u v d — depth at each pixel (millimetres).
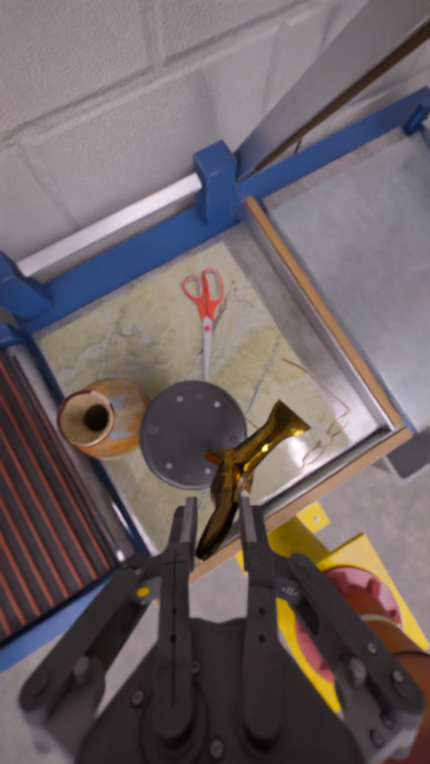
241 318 514
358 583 527
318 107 283
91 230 436
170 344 503
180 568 128
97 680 96
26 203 414
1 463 450
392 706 84
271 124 349
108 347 498
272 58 420
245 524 153
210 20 339
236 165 450
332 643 106
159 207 453
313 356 511
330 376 507
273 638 97
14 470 453
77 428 322
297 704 85
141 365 496
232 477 202
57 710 90
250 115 487
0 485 450
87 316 504
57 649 99
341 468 458
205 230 551
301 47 429
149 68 349
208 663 95
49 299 508
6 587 426
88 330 501
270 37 392
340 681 95
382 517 1284
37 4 259
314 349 513
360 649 97
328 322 483
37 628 409
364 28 216
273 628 100
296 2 371
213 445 278
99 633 104
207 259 527
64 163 394
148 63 344
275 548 791
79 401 318
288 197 512
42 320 516
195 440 278
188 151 484
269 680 84
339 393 504
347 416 459
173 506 468
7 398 468
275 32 390
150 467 274
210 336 499
